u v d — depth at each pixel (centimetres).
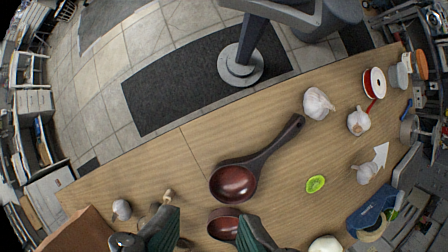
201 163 27.2
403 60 24.1
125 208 24.8
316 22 15.6
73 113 104.4
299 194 29.6
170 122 114.0
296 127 23.2
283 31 109.0
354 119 24.3
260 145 27.3
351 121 25.0
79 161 112.3
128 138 113.4
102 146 112.4
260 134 27.1
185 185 27.6
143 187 27.2
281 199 29.4
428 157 77.6
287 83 26.1
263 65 107.4
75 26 86.9
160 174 27.0
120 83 106.1
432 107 76.9
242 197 26.5
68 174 99.7
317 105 22.5
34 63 63.0
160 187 27.4
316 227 32.0
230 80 107.6
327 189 30.1
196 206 28.5
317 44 111.9
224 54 104.6
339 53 114.0
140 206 27.9
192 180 27.6
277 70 113.2
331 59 114.5
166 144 26.3
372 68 24.4
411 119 25.8
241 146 27.2
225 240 26.8
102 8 89.5
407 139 27.0
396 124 29.7
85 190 26.6
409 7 52.1
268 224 30.3
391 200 27.7
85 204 27.2
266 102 26.3
